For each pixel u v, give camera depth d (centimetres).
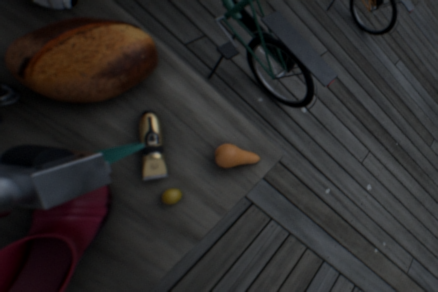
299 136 188.3
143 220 63.6
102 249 58.5
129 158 65.4
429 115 294.0
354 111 227.8
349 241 187.3
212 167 75.6
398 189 231.6
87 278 56.3
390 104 259.2
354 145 216.4
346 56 242.0
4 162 43.6
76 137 61.4
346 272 178.6
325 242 176.1
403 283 204.5
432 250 234.3
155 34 151.7
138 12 150.2
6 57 55.0
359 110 231.7
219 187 75.2
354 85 237.3
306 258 165.3
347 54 245.1
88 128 62.9
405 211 228.8
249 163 80.4
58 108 61.2
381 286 191.8
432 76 322.9
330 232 180.6
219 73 166.9
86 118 63.2
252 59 166.8
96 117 64.3
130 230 61.8
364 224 199.2
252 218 153.4
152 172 65.1
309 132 194.4
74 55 57.6
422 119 283.9
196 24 167.5
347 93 229.1
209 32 171.0
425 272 221.4
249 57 165.2
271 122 178.5
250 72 180.0
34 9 64.3
